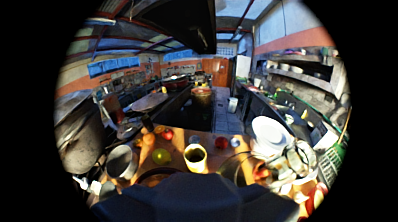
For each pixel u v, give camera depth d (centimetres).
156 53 430.9
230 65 405.3
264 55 129.9
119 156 22.6
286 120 46.8
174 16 57.8
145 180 14.2
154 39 215.6
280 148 16.4
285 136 20.4
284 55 52.6
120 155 23.4
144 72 392.4
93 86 103.5
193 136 39.5
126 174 15.0
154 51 351.3
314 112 29.4
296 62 41.4
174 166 26.8
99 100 143.7
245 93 259.8
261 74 158.4
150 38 192.8
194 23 74.0
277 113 60.2
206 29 96.6
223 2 59.7
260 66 176.3
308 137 24.8
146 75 417.2
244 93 282.9
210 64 426.2
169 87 129.8
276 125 27.1
